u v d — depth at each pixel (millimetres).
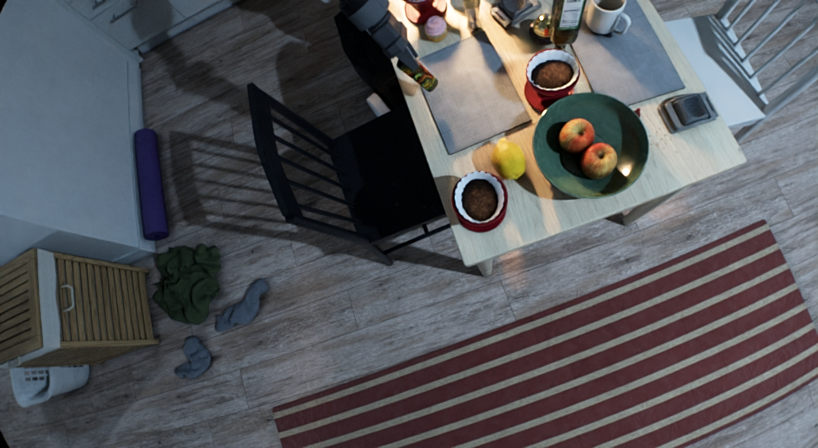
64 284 1459
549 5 1029
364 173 1335
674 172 874
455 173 973
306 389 1664
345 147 1370
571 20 816
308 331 1720
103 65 1993
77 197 1604
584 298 1535
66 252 1657
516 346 1543
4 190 1257
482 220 861
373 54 1774
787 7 1627
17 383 1693
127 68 2185
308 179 1887
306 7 2135
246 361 1742
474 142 975
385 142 1346
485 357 1556
